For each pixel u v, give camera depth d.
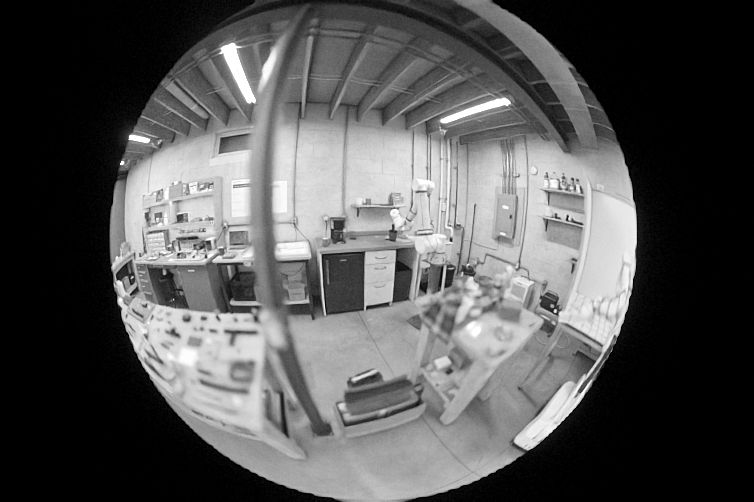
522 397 0.801
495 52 0.580
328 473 0.369
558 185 1.551
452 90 1.651
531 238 2.188
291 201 2.462
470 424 0.755
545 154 1.724
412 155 2.913
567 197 1.507
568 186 1.410
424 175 3.060
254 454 0.309
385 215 2.972
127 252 0.957
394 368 1.512
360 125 2.535
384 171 2.817
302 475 0.274
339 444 0.685
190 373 0.318
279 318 0.490
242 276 2.391
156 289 1.290
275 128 0.435
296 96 1.950
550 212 1.719
